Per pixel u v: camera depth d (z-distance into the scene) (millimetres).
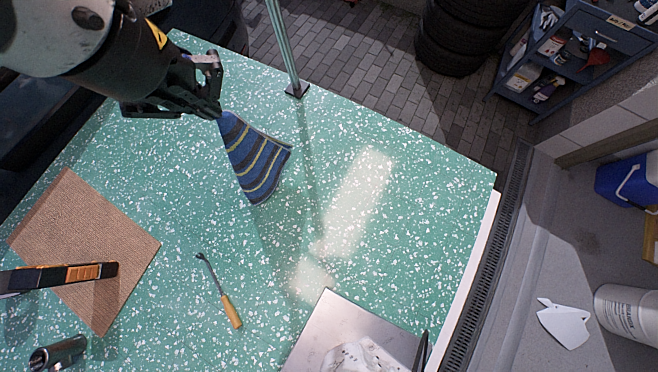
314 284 505
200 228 543
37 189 575
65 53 101
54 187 572
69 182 576
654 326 916
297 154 598
